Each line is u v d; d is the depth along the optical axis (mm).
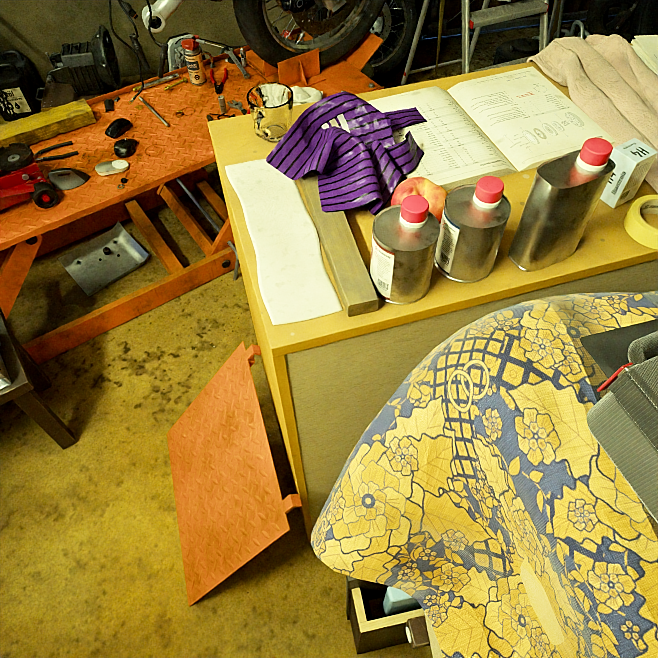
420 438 518
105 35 3008
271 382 1246
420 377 530
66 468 1811
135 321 2170
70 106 2001
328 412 1015
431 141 1054
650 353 453
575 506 416
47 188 1709
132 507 1729
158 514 1715
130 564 1628
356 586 1182
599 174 757
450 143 1049
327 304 841
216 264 2234
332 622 1526
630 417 355
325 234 892
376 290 842
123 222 2511
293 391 918
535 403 461
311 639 1502
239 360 1584
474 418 492
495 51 3349
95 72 2905
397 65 3046
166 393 1972
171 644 1502
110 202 1758
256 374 2012
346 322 822
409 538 538
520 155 1036
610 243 907
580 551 402
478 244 795
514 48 3017
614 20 3131
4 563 1637
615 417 366
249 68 2241
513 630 540
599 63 1168
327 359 870
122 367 2042
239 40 3231
